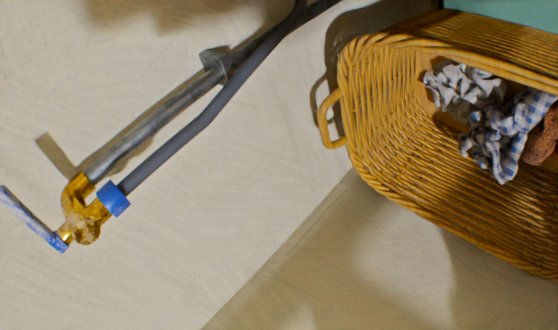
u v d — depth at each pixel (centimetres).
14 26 21.6
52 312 35.5
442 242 62.7
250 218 60.3
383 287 60.3
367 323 56.3
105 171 31.2
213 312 64.5
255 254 66.7
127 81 33.4
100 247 38.9
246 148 52.0
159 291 50.3
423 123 65.1
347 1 54.7
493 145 43.8
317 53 54.8
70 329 38.7
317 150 67.5
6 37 21.5
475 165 57.1
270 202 62.9
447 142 62.0
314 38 52.7
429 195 57.7
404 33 38.1
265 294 65.9
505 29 36.8
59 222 33.1
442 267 59.1
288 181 64.4
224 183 51.6
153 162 29.0
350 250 67.8
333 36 56.0
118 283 43.2
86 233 25.7
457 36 35.3
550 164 48.3
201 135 44.4
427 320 53.1
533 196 48.6
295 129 59.2
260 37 39.8
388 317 55.9
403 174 61.5
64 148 30.7
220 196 52.1
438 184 58.3
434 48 32.7
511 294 49.9
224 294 64.6
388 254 64.7
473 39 34.3
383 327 54.9
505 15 39.6
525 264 42.8
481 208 52.1
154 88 36.3
